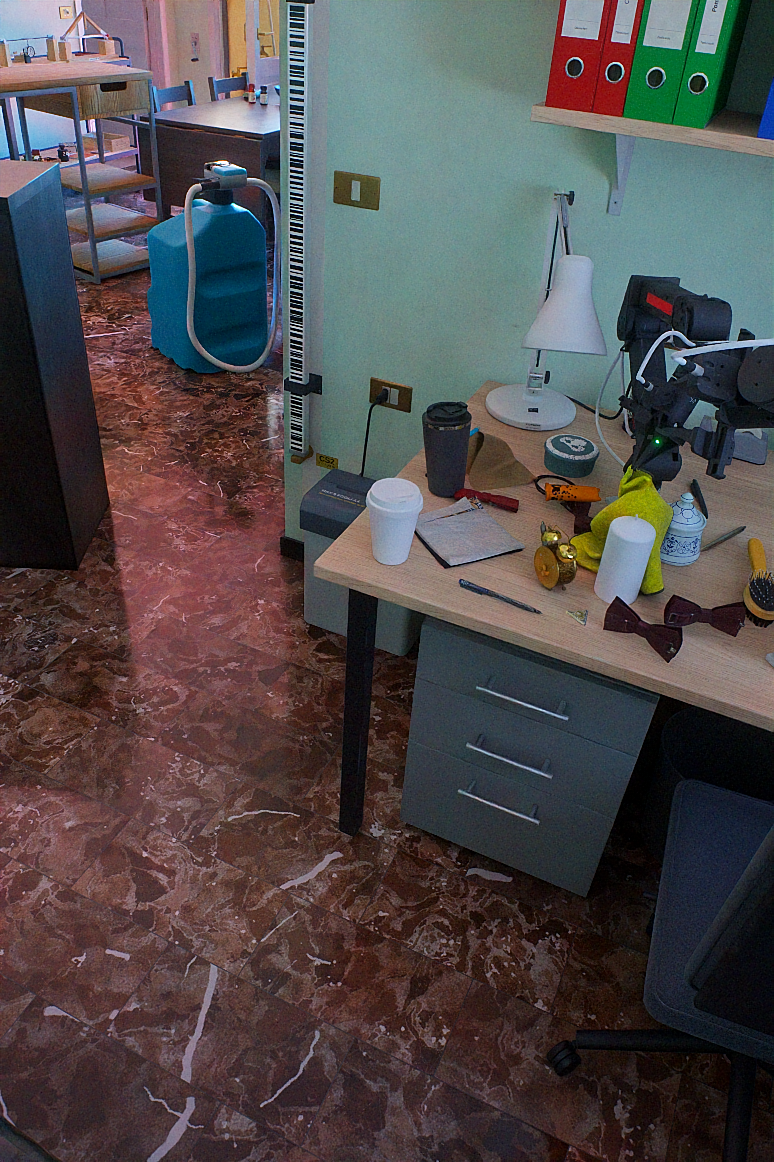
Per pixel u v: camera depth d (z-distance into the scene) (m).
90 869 1.742
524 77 1.660
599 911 1.735
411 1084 1.447
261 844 1.817
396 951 1.641
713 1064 1.499
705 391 0.886
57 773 1.932
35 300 2.099
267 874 1.760
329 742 2.058
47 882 1.711
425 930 1.680
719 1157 1.378
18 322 2.069
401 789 1.957
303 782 1.957
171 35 6.571
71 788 1.902
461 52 1.684
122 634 2.321
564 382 1.969
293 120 1.845
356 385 2.217
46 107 4.161
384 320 2.082
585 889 1.698
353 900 1.724
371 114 1.826
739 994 0.941
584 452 1.646
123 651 2.268
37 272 2.100
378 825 1.874
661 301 1.405
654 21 1.276
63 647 2.266
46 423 2.237
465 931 1.683
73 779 1.922
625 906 1.747
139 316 4.181
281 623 2.398
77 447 2.478
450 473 1.534
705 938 0.965
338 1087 1.436
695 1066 1.495
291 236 2.000
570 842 1.641
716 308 1.274
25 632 2.303
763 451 1.730
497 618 1.302
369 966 1.614
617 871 1.814
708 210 1.648
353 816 1.800
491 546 1.439
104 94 4.085
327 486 2.214
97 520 2.707
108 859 1.763
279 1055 1.473
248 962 1.605
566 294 1.411
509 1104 1.430
